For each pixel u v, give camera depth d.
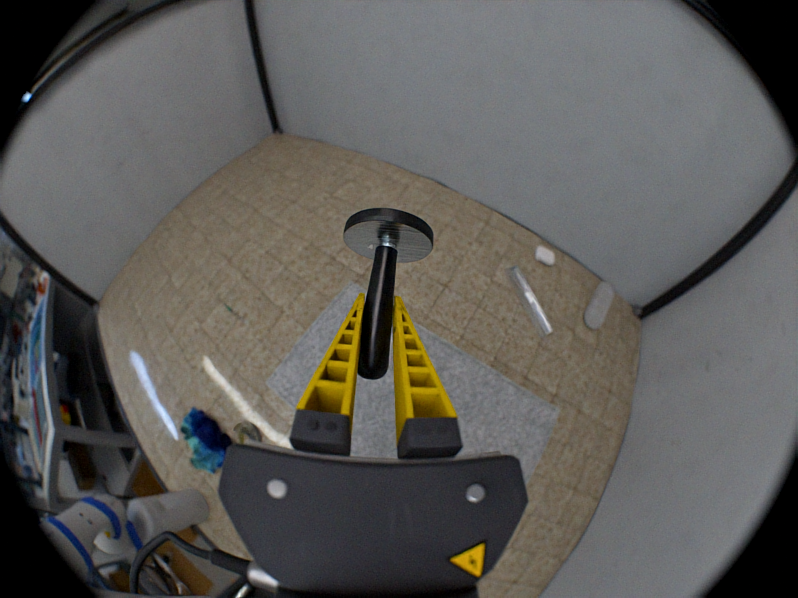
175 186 0.703
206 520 0.294
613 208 0.479
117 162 0.381
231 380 0.473
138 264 0.606
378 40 0.444
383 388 0.491
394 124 0.700
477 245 0.683
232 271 0.607
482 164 0.649
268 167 0.843
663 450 0.263
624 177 0.395
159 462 0.334
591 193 0.495
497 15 0.262
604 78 0.249
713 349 0.236
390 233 0.156
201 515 0.278
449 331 0.560
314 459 0.060
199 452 0.369
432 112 0.594
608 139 0.356
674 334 0.407
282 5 0.364
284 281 0.599
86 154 0.228
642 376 0.481
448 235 0.693
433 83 0.509
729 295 0.211
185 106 0.513
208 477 0.354
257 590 0.441
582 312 0.601
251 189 0.776
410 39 0.412
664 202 0.343
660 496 0.186
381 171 0.825
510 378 0.513
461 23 0.321
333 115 0.778
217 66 0.497
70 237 0.293
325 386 0.088
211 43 0.388
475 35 0.336
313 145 0.920
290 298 0.578
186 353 0.486
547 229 0.683
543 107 0.408
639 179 0.366
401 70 0.514
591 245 0.612
